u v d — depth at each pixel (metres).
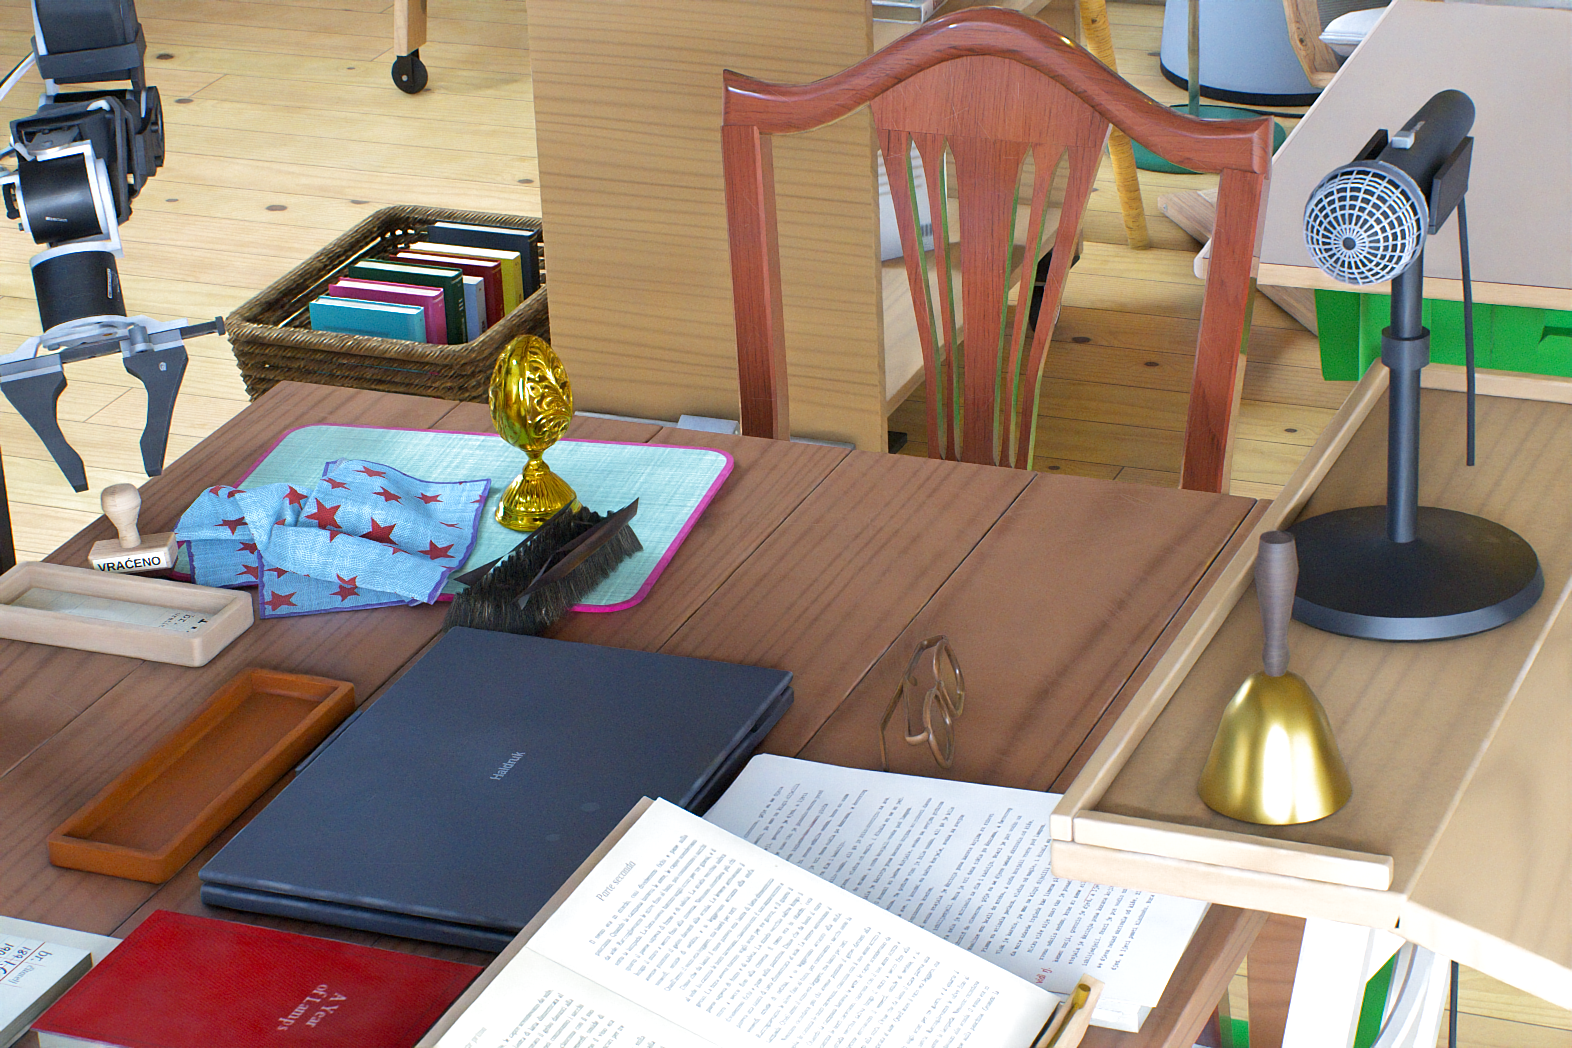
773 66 4.209
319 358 4.550
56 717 2.431
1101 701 2.387
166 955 2.111
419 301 4.588
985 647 2.462
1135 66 5.965
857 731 2.365
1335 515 1.849
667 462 2.742
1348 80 3.428
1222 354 2.958
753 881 1.999
